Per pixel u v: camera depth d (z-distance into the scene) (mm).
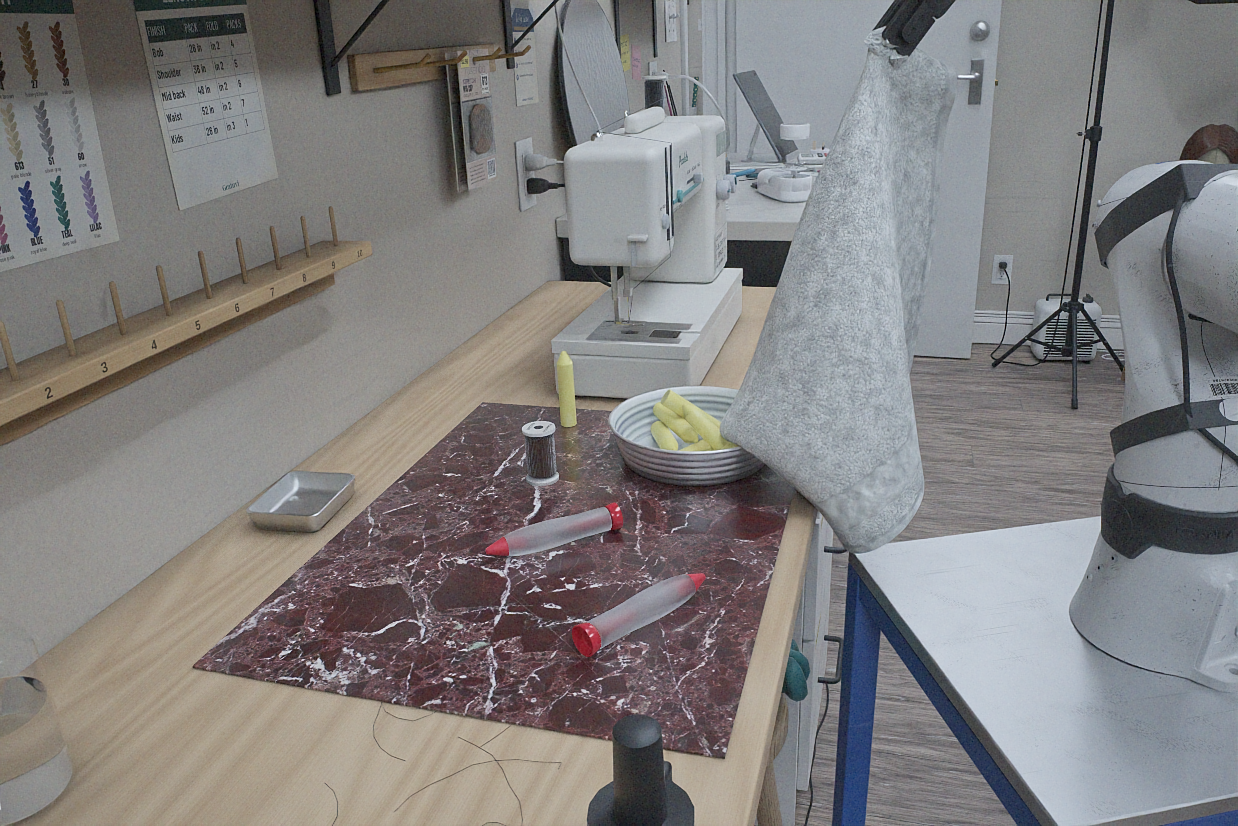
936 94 821
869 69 797
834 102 3390
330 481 953
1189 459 706
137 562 812
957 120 3284
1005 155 3484
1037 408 3122
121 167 766
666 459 912
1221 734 688
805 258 831
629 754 392
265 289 861
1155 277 706
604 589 769
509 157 1530
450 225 1346
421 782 580
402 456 1035
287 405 1007
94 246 744
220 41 865
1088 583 814
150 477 821
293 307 1005
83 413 746
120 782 588
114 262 767
